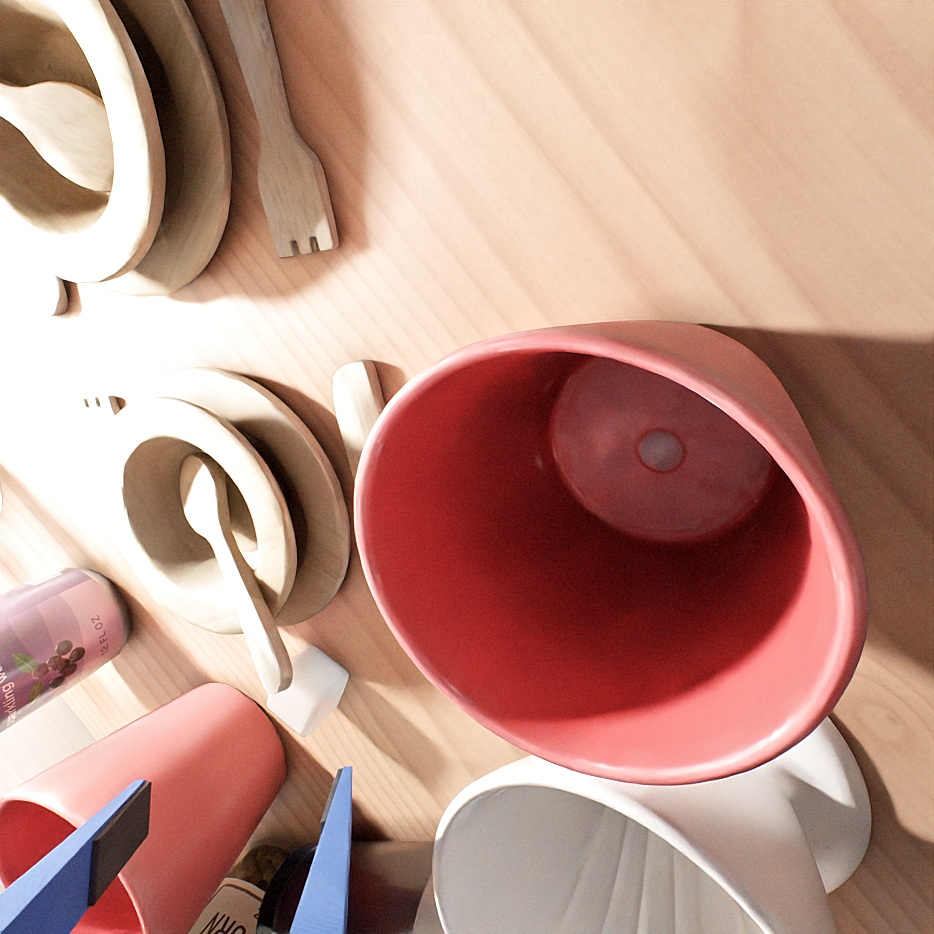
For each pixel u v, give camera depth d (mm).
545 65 204
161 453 313
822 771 232
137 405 294
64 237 278
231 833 345
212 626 319
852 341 191
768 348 200
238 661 383
